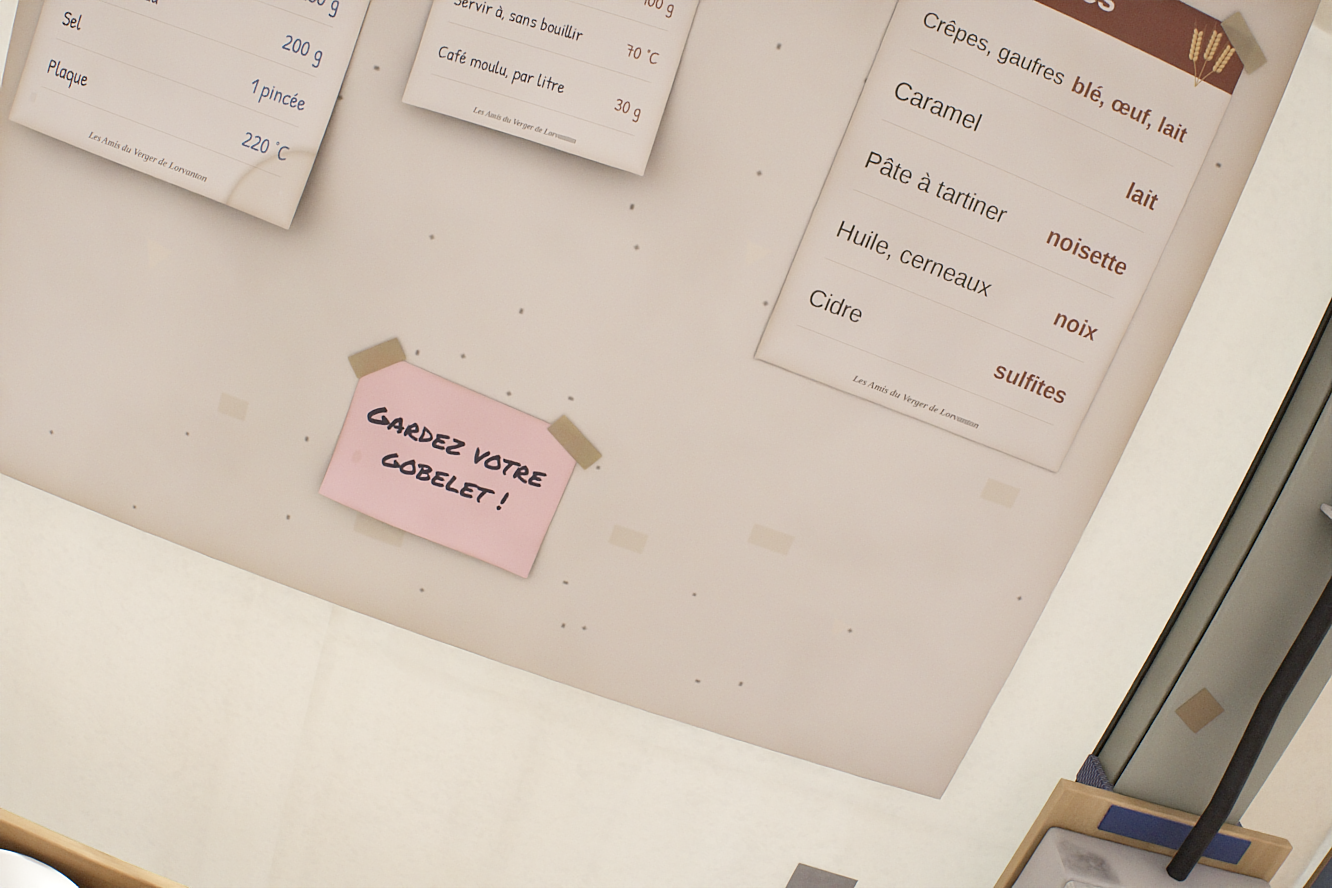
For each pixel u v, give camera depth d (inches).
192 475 29.99
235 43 26.23
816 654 30.81
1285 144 26.54
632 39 25.92
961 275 27.33
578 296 27.98
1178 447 29.15
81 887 29.01
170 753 34.31
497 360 28.59
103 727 34.22
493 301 28.11
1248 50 25.21
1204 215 26.60
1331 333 27.30
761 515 29.59
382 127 26.86
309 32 26.14
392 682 32.90
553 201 27.27
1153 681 30.47
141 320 28.66
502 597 30.68
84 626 33.06
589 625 30.83
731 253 27.49
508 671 32.49
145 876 28.91
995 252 27.11
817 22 25.68
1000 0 25.24
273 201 26.90
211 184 26.85
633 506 29.66
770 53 25.96
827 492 29.31
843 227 27.11
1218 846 30.00
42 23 26.10
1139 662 31.16
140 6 26.00
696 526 29.76
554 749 33.17
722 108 26.41
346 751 33.80
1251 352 28.22
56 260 28.23
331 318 28.42
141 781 34.78
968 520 29.39
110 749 34.47
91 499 30.40
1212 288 27.81
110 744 34.41
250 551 30.63
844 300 27.66
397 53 26.29
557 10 25.79
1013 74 25.76
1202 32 25.17
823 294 27.64
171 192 27.55
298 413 29.27
